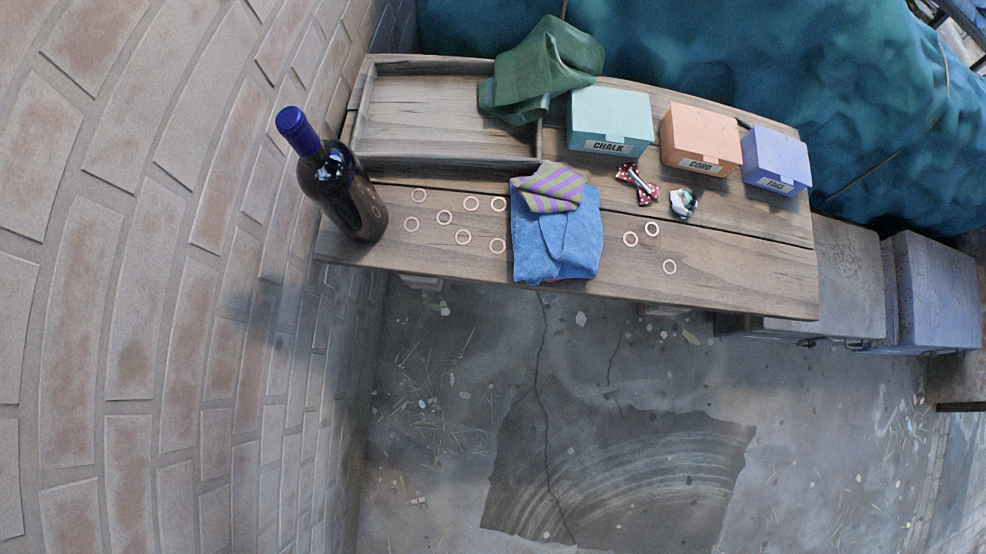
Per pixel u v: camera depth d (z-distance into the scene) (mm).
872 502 1128
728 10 605
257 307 566
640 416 1255
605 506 1190
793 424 1236
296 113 340
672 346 1310
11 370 155
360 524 1172
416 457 1232
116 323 283
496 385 1285
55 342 206
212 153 411
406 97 673
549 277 566
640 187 636
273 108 526
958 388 1004
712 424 1245
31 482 155
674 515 1174
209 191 416
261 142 516
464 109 667
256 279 559
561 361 1301
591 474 1215
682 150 595
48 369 196
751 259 622
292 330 698
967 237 1044
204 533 398
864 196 1013
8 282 155
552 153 658
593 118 601
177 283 379
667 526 1166
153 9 249
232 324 500
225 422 481
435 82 680
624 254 622
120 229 281
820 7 514
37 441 172
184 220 380
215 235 442
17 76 130
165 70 295
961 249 1087
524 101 613
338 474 982
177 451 372
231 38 384
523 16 761
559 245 568
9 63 118
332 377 916
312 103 641
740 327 1076
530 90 595
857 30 553
